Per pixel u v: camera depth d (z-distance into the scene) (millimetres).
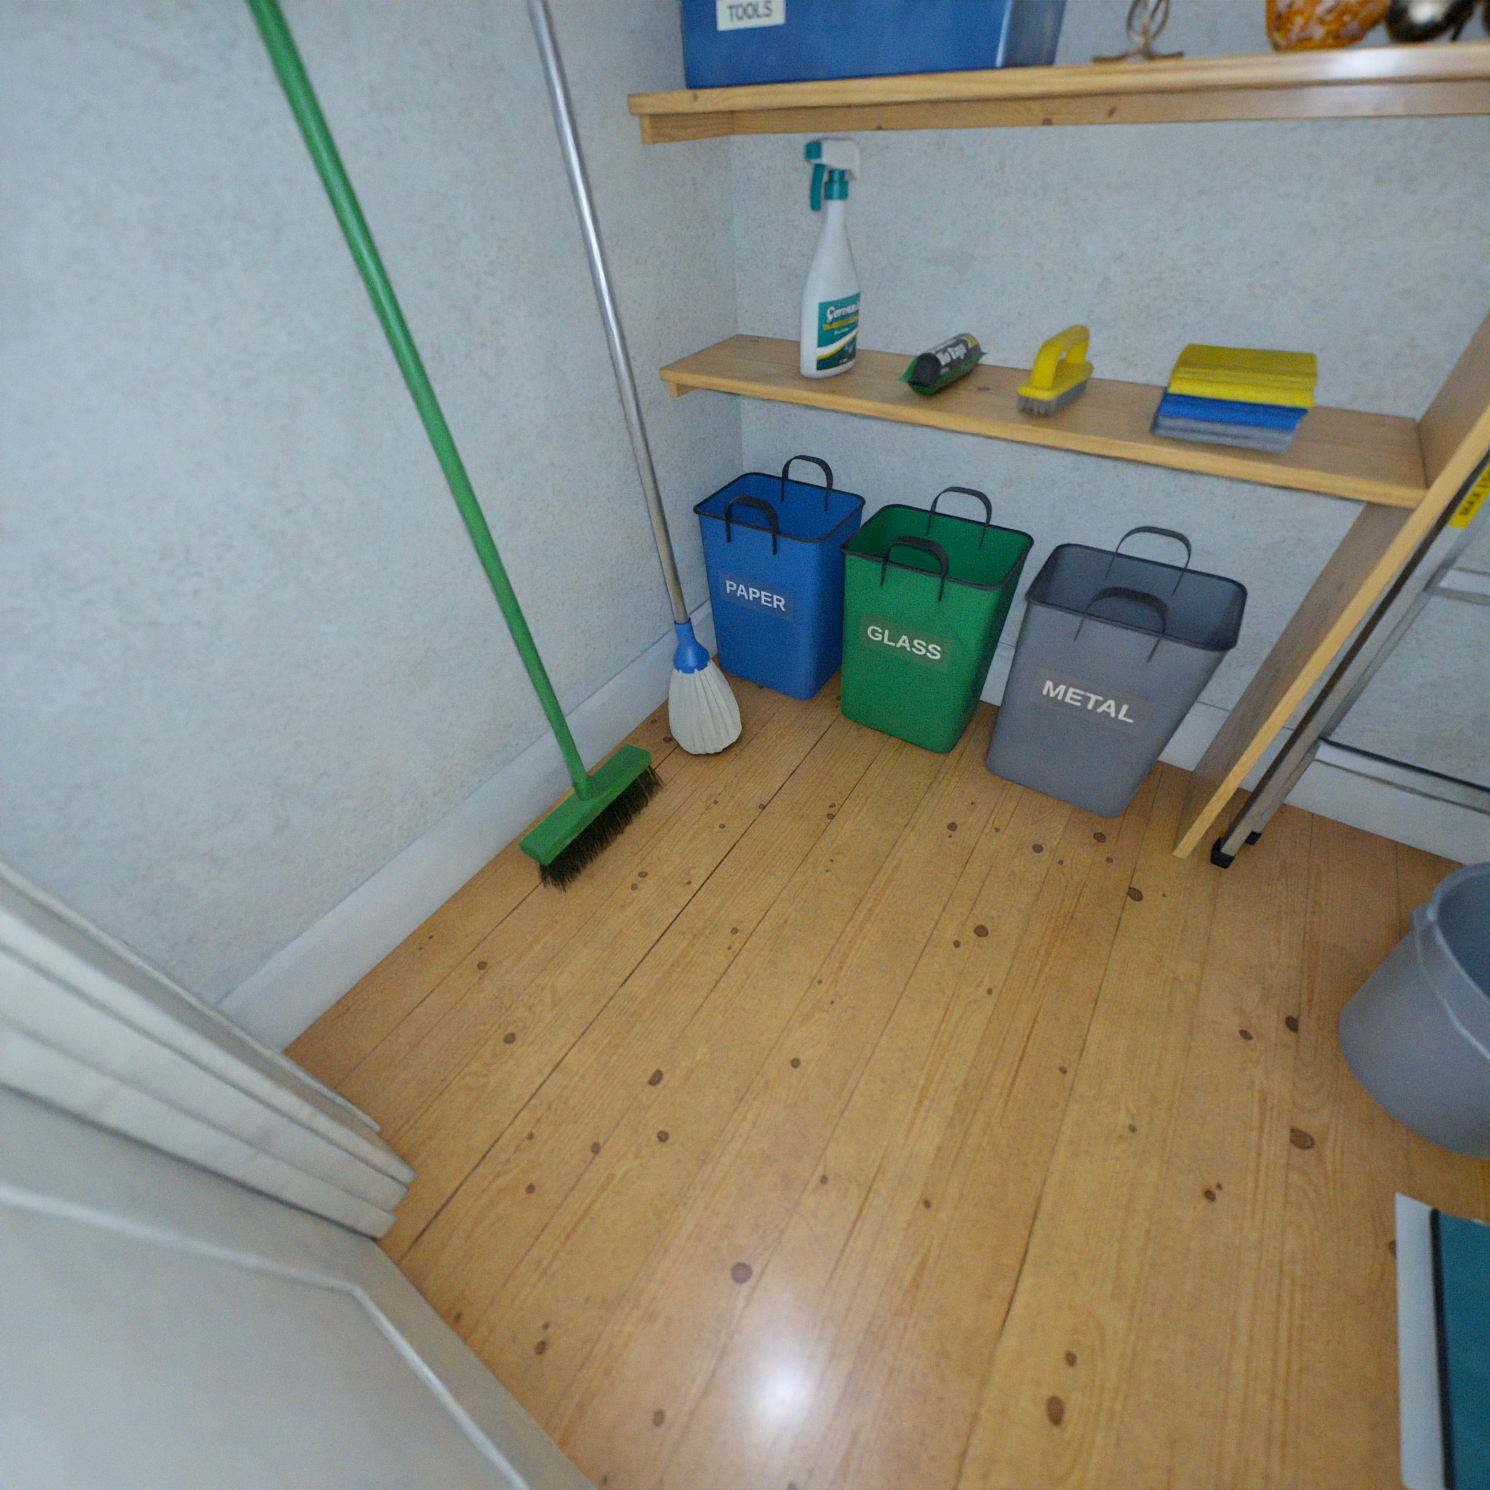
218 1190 522
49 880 642
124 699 640
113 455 570
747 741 1331
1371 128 689
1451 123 660
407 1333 579
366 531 777
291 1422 334
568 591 1092
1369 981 838
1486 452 713
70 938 443
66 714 607
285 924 877
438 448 727
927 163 911
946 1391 656
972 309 987
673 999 955
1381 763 861
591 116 822
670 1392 663
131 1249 355
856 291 953
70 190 496
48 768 611
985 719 1348
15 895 425
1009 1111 833
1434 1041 721
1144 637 915
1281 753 961
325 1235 636
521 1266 741
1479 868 764
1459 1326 647
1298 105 694
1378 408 813
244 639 710
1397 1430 623
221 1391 312
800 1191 781
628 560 1189
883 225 984
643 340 1029
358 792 897
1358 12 574
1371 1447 616
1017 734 1144
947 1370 667
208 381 606
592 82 807
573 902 1078
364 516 769
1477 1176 763
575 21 763
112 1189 394
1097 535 1083
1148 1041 886
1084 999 930
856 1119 834
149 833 701
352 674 828
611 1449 637
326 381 686
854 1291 714
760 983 967
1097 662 978
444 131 692
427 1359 562
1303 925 996
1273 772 960
